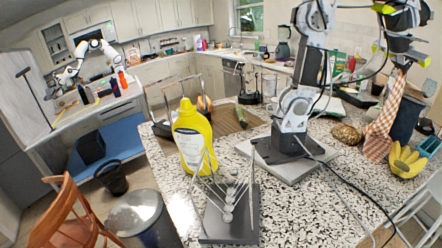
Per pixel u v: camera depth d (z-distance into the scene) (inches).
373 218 16.01
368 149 22.64
